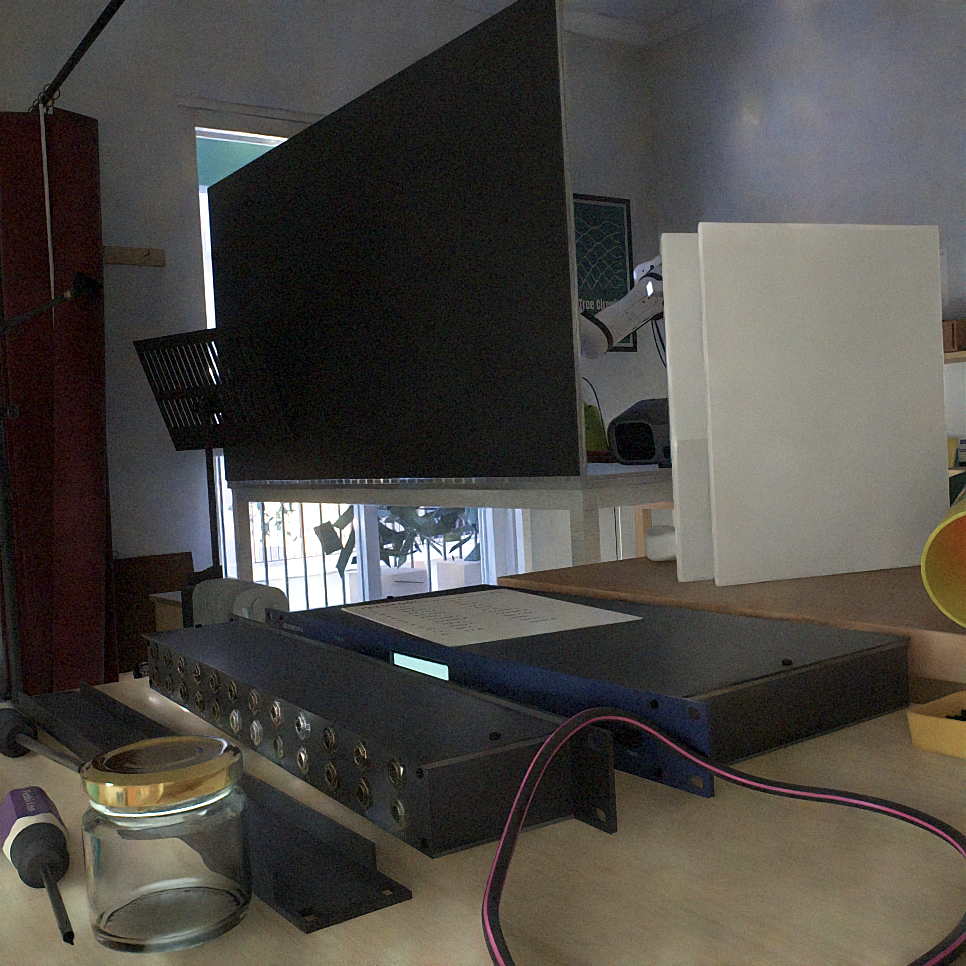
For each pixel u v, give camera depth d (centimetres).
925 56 385.0
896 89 395.5
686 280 90.8
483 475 246.3
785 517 89.2
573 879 40.7
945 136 380.7
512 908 38.4
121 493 363.2
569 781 47.1
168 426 303.4
